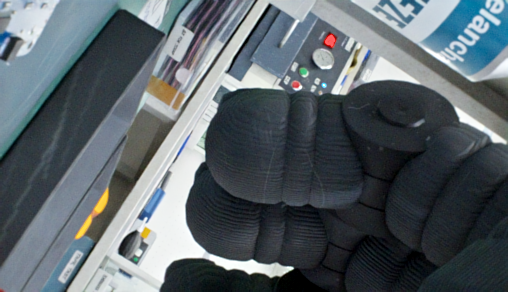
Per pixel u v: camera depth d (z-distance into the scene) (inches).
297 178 3.24
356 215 3.41
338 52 91.66
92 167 15.32
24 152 10.85
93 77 11.71
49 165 10.91
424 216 3.04
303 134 3.21
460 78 31.10
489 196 2.89
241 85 82.44
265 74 86.55
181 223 93.90
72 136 11.21
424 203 3.02
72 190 14.98
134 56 12.11
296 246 3.82
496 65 11.38
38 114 11.18
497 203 2.85
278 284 4.20
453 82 30.86
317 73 89.20
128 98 15.00
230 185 3.34
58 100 11.36
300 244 3.82
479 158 2.99
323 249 3.84
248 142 3.23
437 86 31.32
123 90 11.80
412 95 3.38
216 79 80.01
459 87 30.87
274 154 3.21
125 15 12.36
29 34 7.44
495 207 2.85
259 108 3.28
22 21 6.96
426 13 11.19
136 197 71.45
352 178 3.22
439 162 3.02
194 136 85.29
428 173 3.03
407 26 11.66
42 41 8.89
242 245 3.82
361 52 106.14
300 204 3.39
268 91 3.44
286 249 3.84
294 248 3.83
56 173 10.89
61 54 10.24
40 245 14.32
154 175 73.03
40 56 9.22
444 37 11.41
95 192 20.21
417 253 3.62
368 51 107.31
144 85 14.26
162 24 19.00
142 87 14.36
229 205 3.77
